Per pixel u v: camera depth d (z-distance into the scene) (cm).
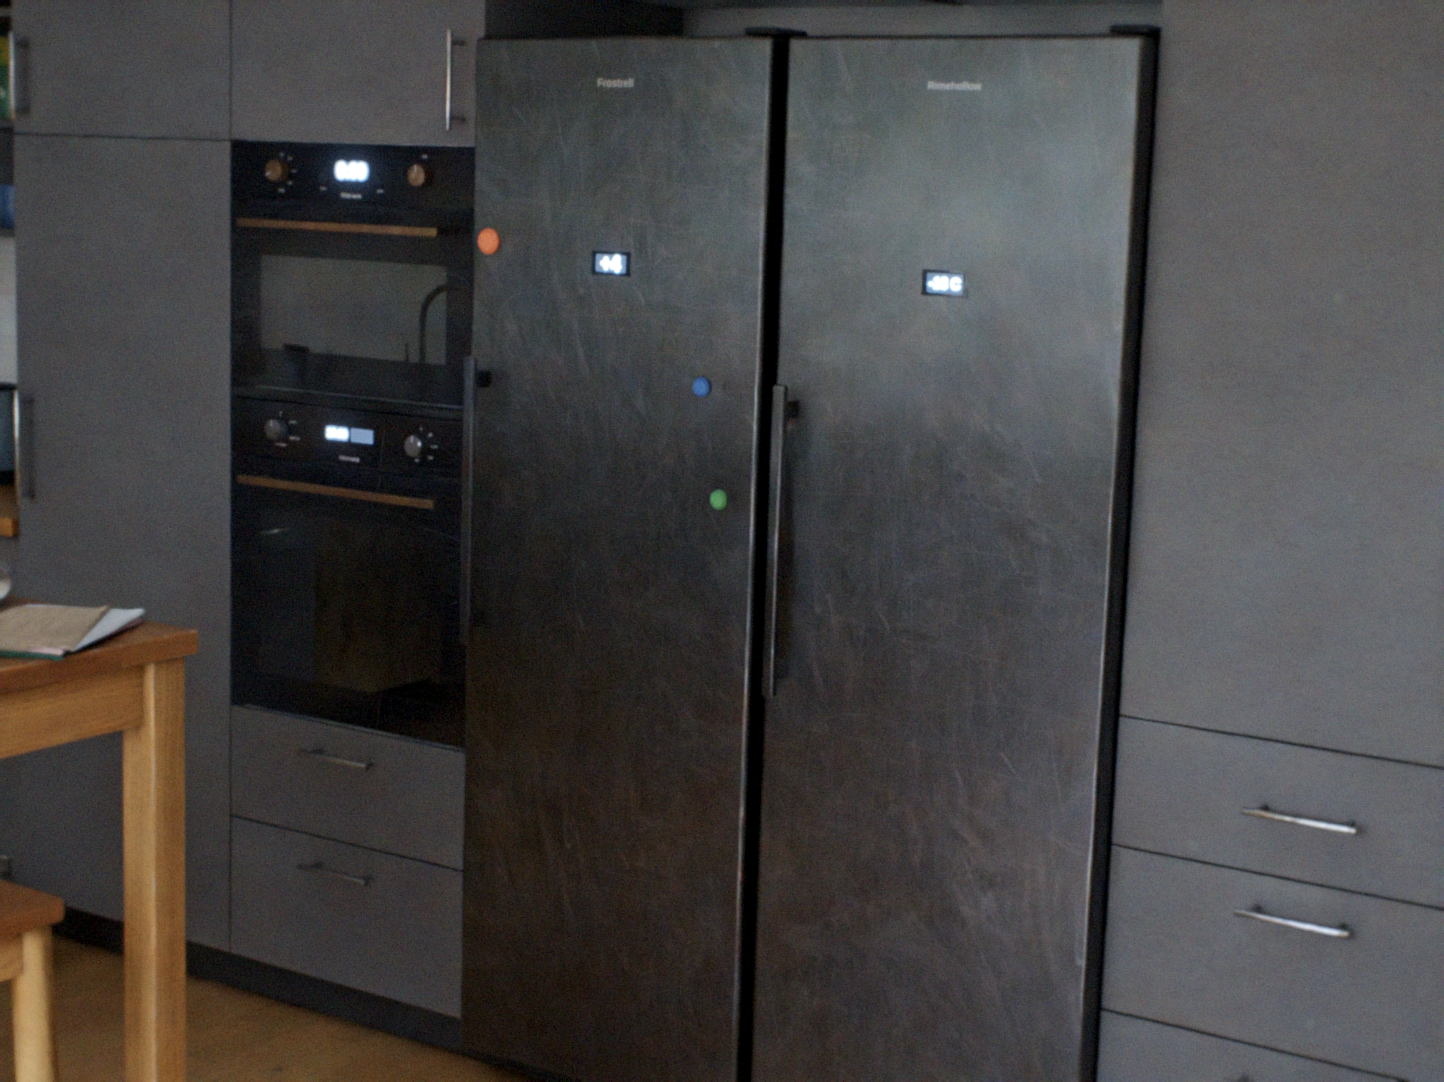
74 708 284.2
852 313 361.7
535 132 390.9
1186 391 338.5
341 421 426.3
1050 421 345.4
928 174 351.8
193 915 462.5
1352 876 333.0
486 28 398.8
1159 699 346.2
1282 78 325.6
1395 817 328.6
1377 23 317.6
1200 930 346.8
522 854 410.1
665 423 383.1
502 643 407.3
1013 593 351.9
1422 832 326.7
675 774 390.0
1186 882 347.2
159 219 446.0
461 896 423.3
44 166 461.8
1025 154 342.8
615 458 389.4
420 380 414.9
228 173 434.8
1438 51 313.5
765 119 366.2
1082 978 352.9
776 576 368.8
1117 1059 356.7
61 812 480.7
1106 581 343.4
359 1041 441.5
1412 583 323.6
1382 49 317.6
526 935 411.7
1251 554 335.9
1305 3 322.6
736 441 375.9
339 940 441.3
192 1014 452.5
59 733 282.7
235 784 451.9
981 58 344.9
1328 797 333.7
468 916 418.7
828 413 366.1
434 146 424.6
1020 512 349.8
